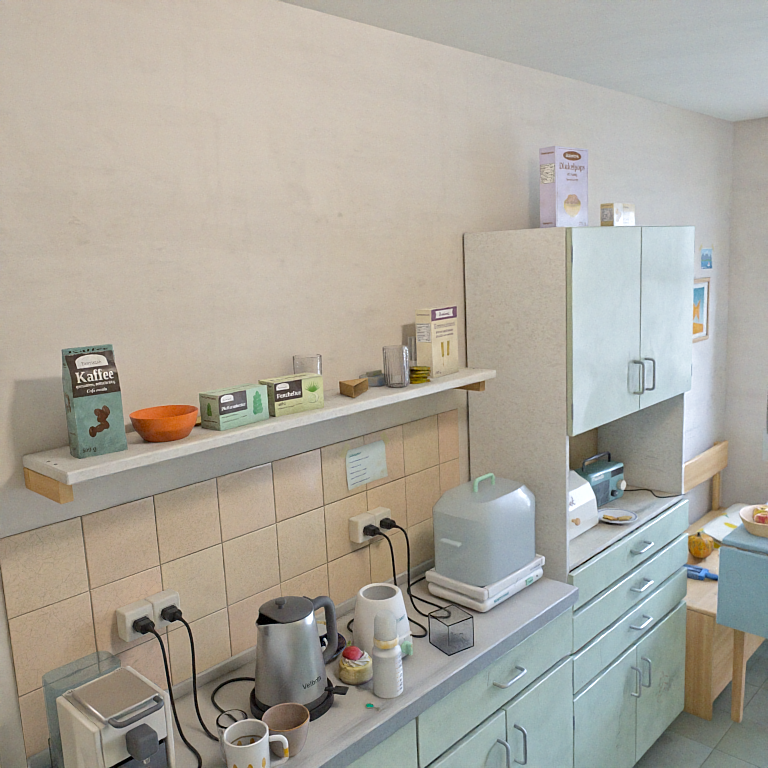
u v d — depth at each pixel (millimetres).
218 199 1601
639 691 2435
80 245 1394
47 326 1362
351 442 1942
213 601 1669
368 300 1953
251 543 1733
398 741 1571
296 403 1603
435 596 2038
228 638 1707
